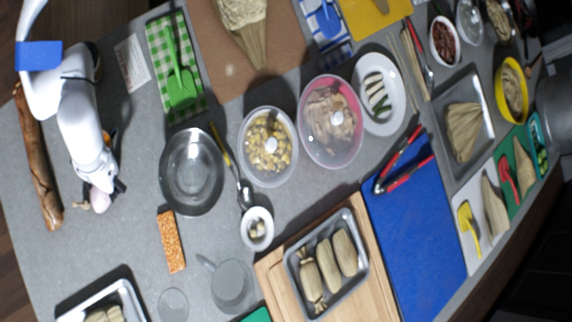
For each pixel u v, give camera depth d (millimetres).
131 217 773
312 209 922
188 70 834
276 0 945
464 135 1097
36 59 440
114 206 762
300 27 964
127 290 746
